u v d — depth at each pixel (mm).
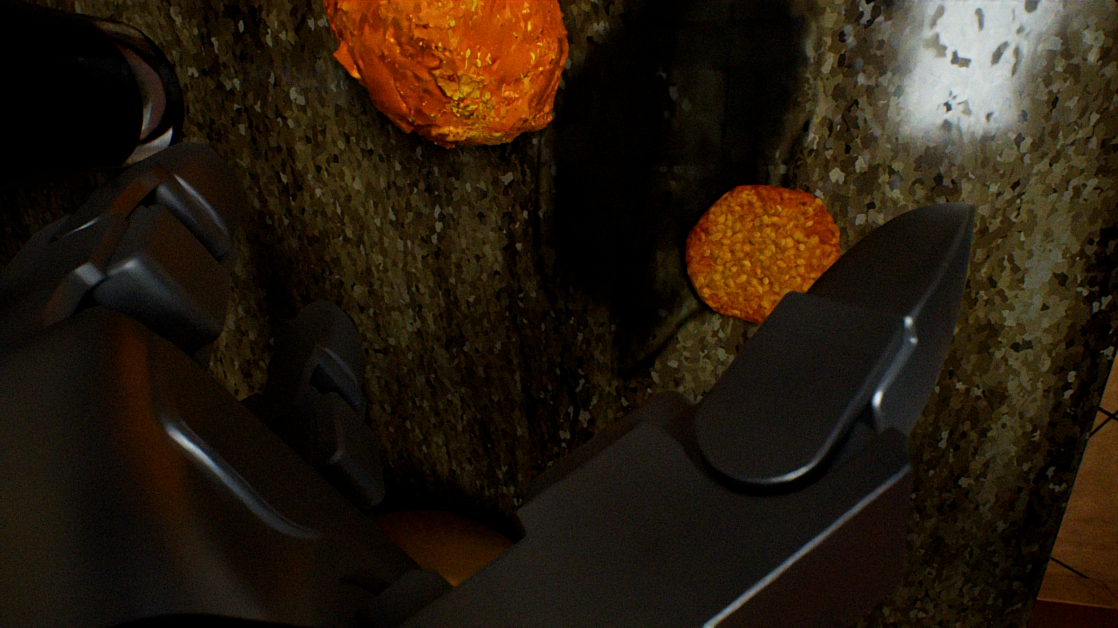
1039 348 210
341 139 234
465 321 251
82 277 88
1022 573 240
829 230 205
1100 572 1181
